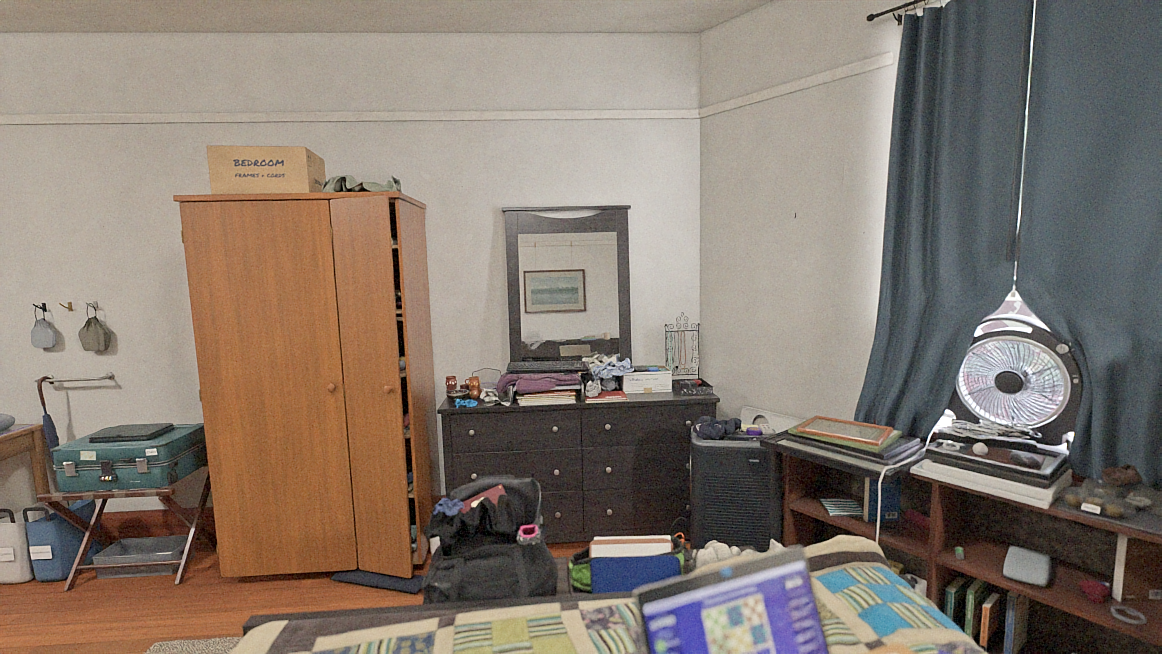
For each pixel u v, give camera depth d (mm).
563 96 3173
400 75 3102
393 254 3183
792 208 2829
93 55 2989
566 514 2996
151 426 2926
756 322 3065
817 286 2762
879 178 2481
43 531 2815
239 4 2700
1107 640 1908
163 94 3035
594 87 3178
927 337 2314
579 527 3010
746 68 2963
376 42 3073
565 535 3013
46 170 3043
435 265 3243
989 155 2075
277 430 2693
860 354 2624
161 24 2898
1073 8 1875
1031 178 2013
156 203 3101
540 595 1742
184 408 3250
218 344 2625
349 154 3136
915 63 2279
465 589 1712
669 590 842
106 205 3085
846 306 2656
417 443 2829
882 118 2447
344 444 2723
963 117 2155
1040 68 1964
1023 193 1990
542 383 2921
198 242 2563
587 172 3234
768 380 3039
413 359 2802
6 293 3108
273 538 2758
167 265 3146
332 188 2678
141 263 3135
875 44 2441
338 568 2799
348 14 2836
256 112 3058
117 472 2727
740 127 3027
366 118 3107
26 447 3096
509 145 3187
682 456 2999
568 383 2942
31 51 2967
